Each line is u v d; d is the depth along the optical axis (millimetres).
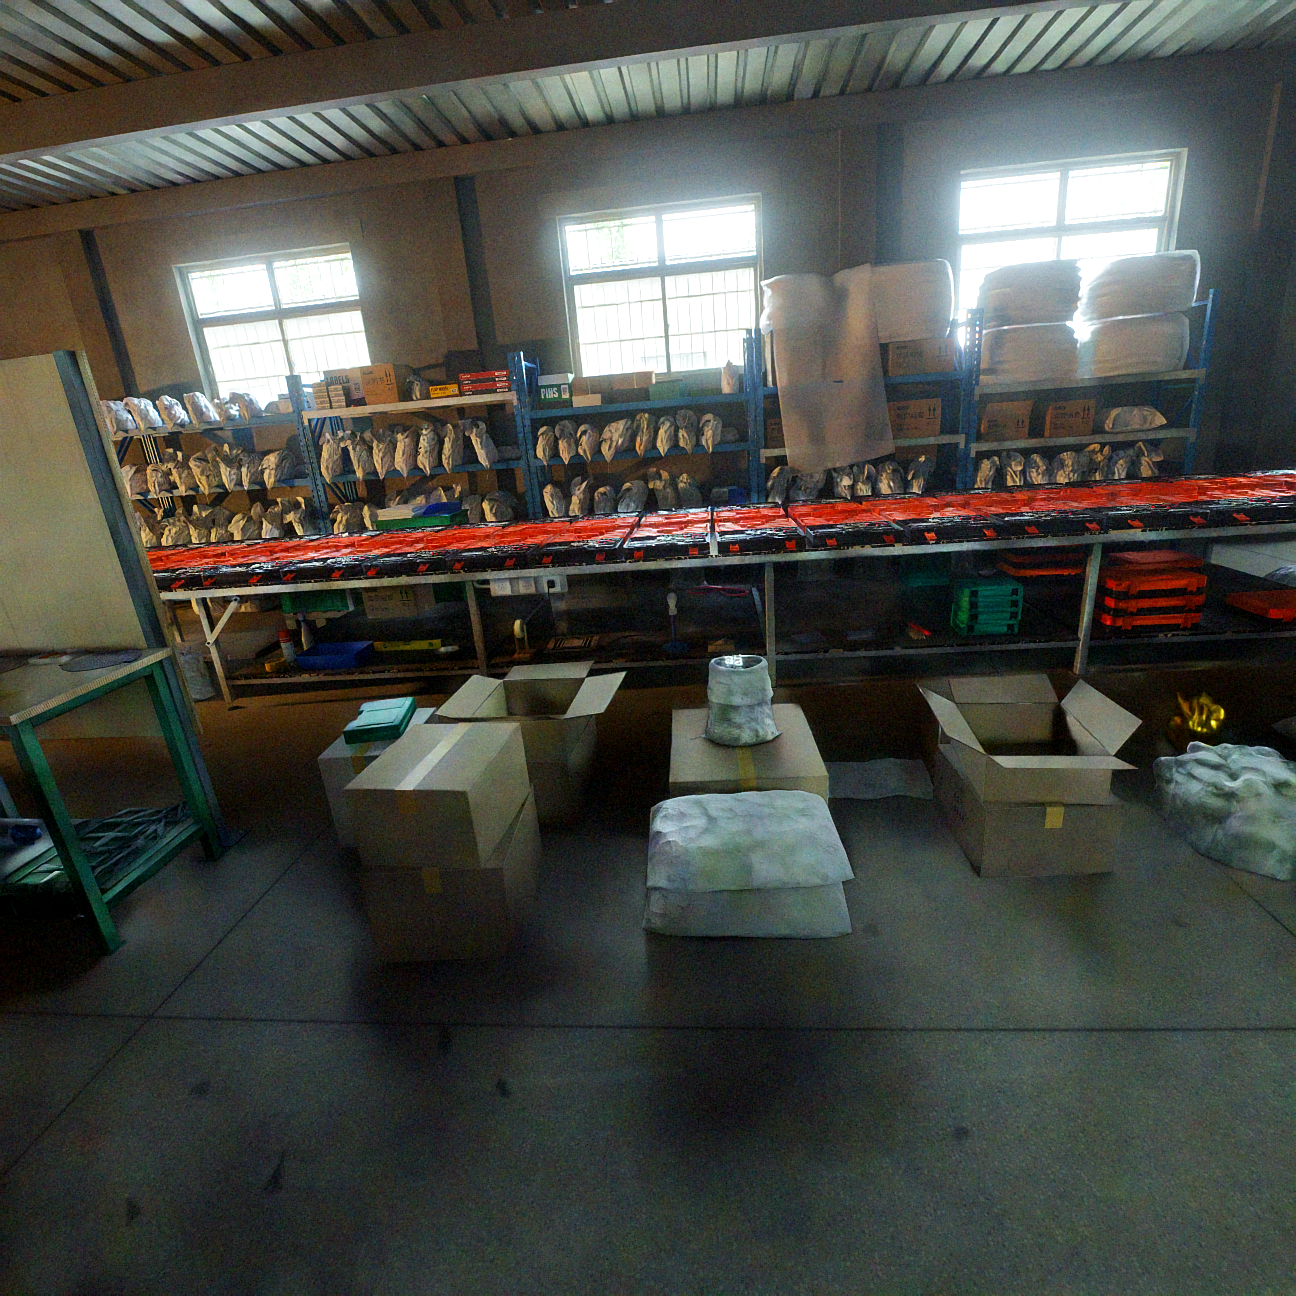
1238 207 5396
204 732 3573
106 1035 1694
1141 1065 1404
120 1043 1667
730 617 4142
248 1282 1155
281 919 2078
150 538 6368
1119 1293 1045
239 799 2836
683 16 3893
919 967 1706
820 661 3852
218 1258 1194
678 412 5703
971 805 2034
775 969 1740
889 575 5592
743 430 6296
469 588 3498
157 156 5326
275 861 2381
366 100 4227
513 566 3378
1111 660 3519
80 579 2234
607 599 4610
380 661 3860
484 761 1823
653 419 5719
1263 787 1910
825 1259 1126
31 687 1926
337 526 6133
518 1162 1322
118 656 2154
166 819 2375
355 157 5712
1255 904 1806
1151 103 5227
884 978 1682
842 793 2480
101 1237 1239
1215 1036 1450
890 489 5611
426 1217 1238
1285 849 1858
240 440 6733
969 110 5270
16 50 3799
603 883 2127
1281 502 3173
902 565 4569
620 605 4616
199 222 6107
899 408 5512
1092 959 1681
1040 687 2272
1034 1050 1460
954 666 3617
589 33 3958
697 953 1814
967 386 5378
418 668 3685
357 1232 1221
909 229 5656
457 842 1737
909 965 1715
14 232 6172
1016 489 4285
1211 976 1599
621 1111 1407
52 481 2130
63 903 2003
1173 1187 1180
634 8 3900
